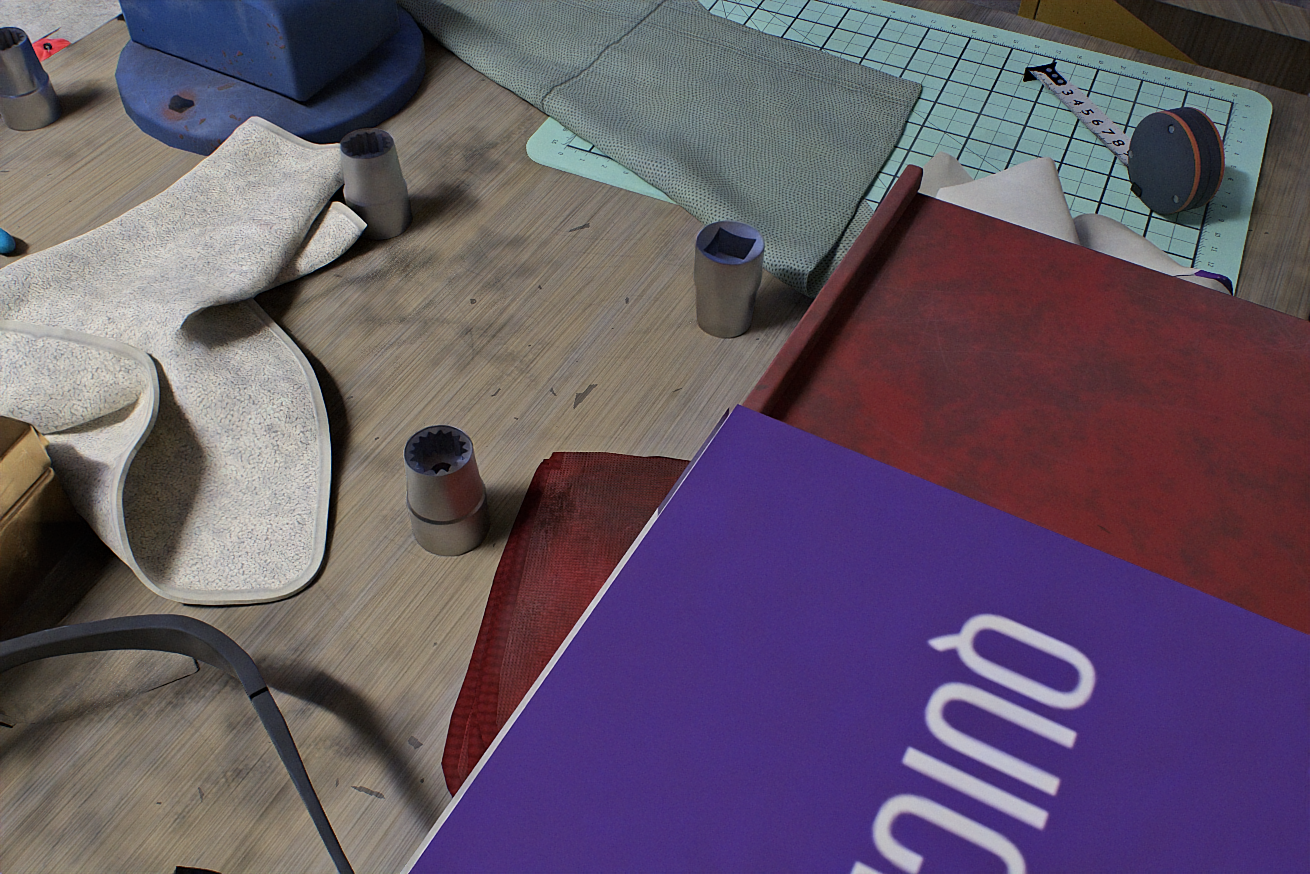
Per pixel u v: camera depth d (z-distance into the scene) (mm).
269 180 612
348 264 583
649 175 615
